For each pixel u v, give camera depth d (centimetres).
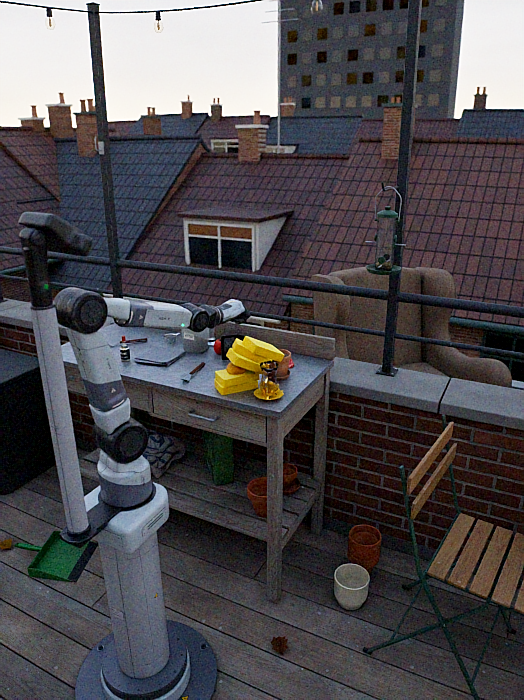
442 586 217.5
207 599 212.0
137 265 273.3
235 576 223.8
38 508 265.0
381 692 173.7
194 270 258.4
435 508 222.2
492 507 210.2
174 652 175.5
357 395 219.1
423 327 327.6
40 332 114.2
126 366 211.6
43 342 115.0
